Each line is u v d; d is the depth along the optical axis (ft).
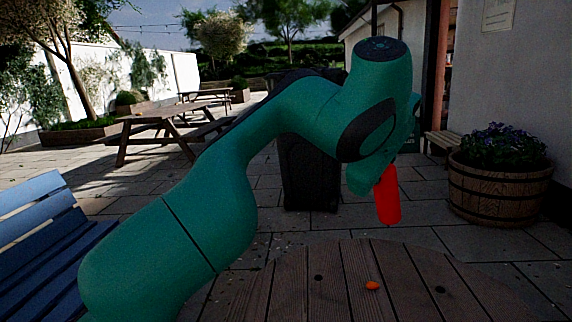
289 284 3.190
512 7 8.304
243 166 1.276
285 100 1.459
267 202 9.494
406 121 1.581
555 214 7.216
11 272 4.483
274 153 14.862
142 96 34.776
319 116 1.347
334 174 8.104
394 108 1.336
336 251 3.682
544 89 7.368
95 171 14.347
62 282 4.215
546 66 7.267
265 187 10.708
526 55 7.906
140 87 37.301
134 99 33.522
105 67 30.816
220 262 1.020
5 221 4.604
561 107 6.902
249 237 1.088
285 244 7.170
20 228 4.781
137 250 0.907
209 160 1.172
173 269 0.924
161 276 0.911
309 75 1.488
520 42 8.100
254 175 12.012
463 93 11.233
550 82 7.174
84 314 1.137
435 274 3.160
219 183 1.057
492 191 6.816
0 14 17.875
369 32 27.103
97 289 0.869
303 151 8.057
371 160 1.774
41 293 4.026
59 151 19.378
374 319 2.674
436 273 3.173
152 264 0.903
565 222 6.941
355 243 3.812
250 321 2.762
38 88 23.099
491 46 9.376
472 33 10.400
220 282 6.056
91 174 13.928
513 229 7.015
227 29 84.776
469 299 2.806
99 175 13.678
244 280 6.057
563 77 6.802
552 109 7.160
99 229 5.648
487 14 9.454
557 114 7.024
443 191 9.245
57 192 5.635
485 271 5.758
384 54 1.255
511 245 6.453
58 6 17.710
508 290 2.872
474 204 7.206
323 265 3.446
